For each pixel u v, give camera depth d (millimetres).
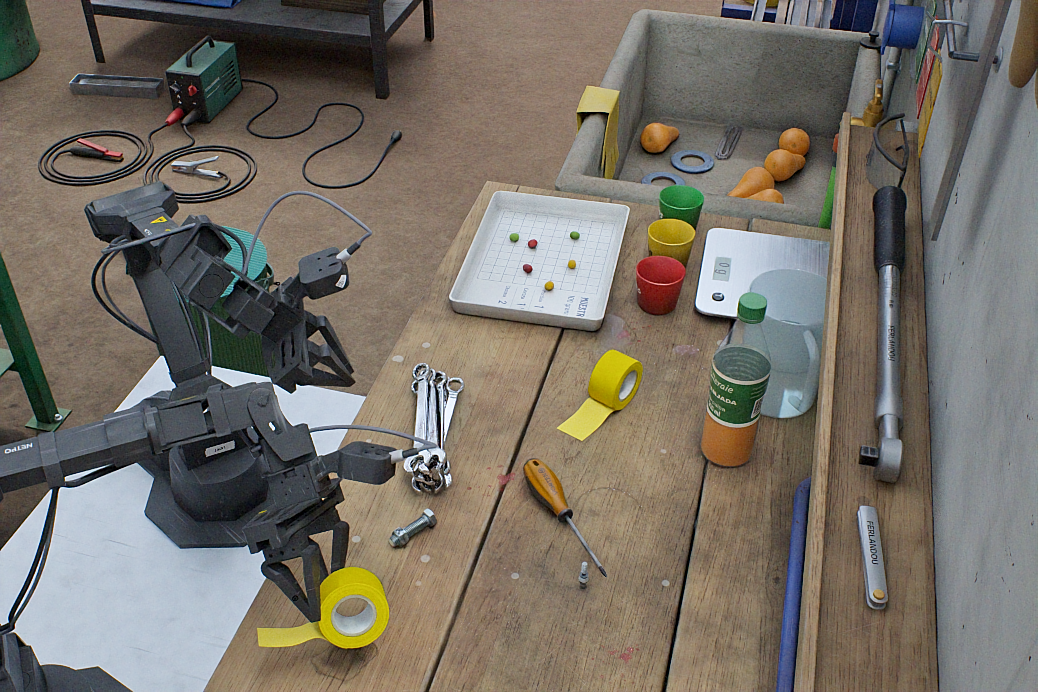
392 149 3665
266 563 1005
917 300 1138
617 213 1716
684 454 1323
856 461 956
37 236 3261
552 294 1568
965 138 885
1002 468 715
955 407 895
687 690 1071
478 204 1762
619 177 2363
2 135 3745
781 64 2418
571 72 4119
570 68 4146
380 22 3764
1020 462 675
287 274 3109
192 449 1422
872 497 923
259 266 2560
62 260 3164
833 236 1211
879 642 810
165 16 3984
